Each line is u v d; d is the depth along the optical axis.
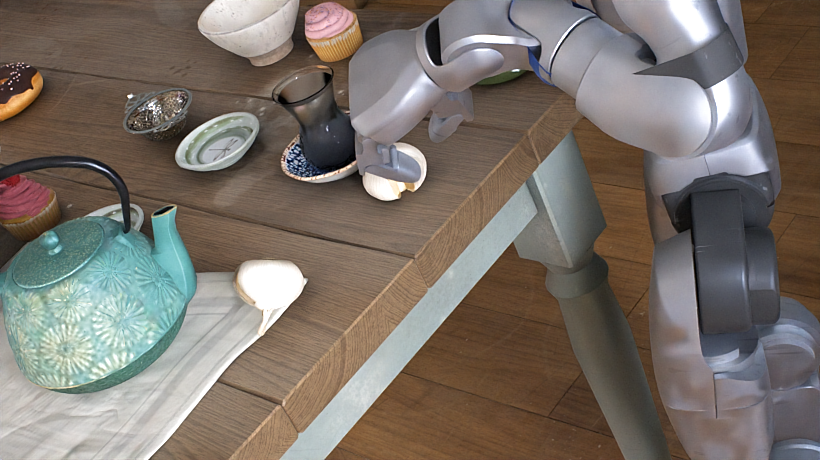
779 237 2.234
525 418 2.121
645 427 1.619
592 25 0.970
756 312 1.179
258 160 1.399
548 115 1.272
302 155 1.348
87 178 1.510
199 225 1.340
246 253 1.268
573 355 2.193
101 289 1.124
